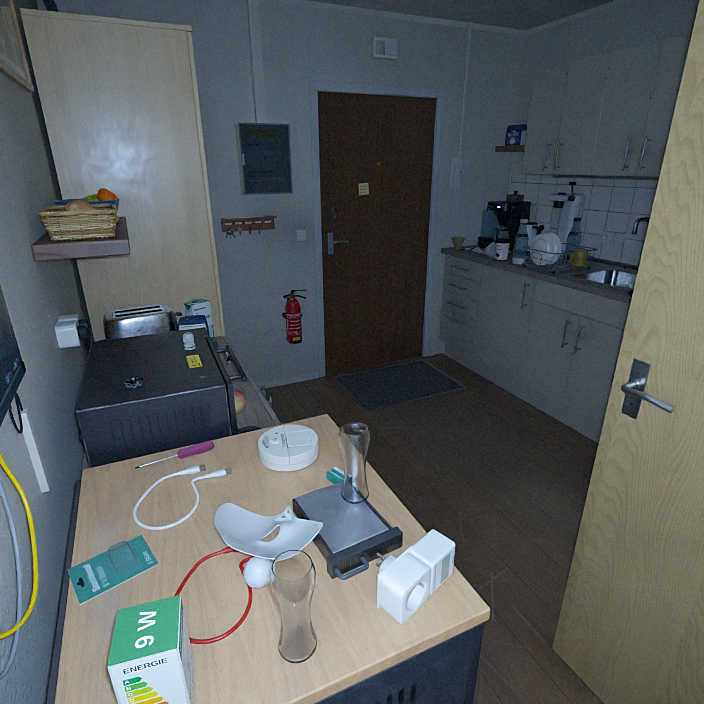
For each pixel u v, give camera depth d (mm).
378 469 2499
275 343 3339
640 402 1130
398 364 3800
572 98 2715
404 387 3412
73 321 1315
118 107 1706
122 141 1746
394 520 801
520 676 1486
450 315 3727
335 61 2865
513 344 3132
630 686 1306
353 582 683
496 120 3473
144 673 470
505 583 1816
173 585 680
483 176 3591
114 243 1218
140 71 1697
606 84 2518
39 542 811
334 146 3055
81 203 1252
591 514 1323
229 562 719
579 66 2643
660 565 1162
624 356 1151
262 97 2728
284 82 2786
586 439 2757
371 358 3752
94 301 1889
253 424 1392
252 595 663
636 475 1178
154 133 1780
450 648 632
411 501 2261
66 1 2263
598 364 2557
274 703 530
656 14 2540
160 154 1811
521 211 3431
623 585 1269
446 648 628
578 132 2716
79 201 1256
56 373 1192
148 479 911
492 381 3486
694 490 1056
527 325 2989
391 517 808
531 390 3139
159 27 1673
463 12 2927
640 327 1103
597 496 1294
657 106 2302
